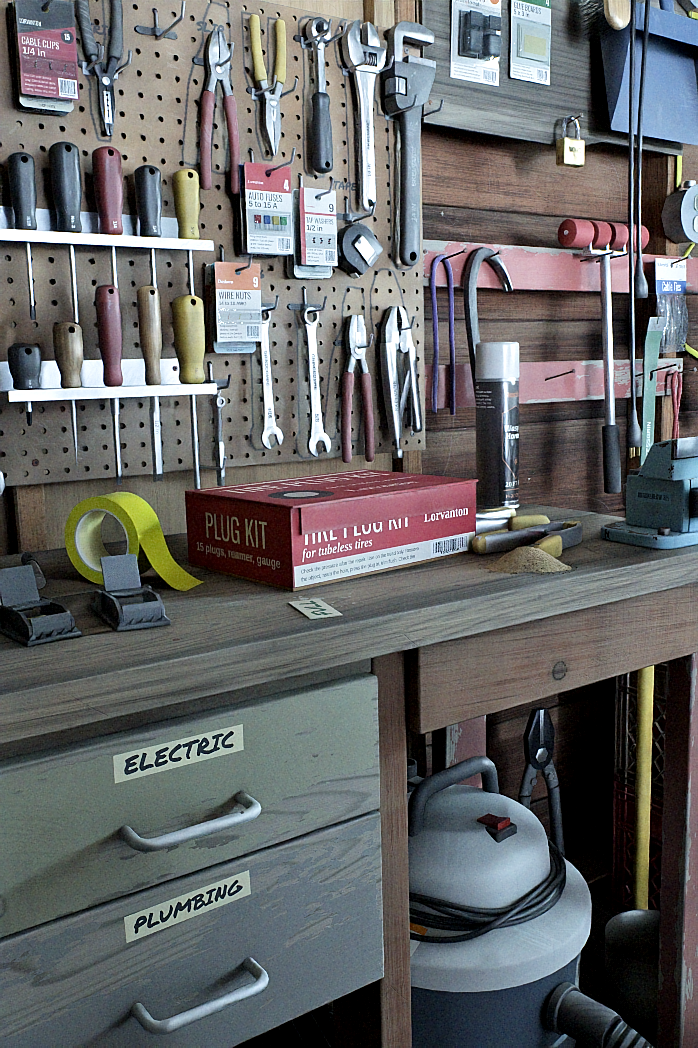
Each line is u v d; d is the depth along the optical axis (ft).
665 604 3.582
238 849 2.645
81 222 3.879
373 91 4.506
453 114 4.954
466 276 5.023
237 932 2.676
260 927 2.718
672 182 6.020
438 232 5.394
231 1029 2.703
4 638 2.662
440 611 2.909
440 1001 3.702
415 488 3.429
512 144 5.626
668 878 4.040
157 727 2.480
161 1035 2.577
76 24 3.781
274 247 4.235
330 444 4.575
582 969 5.669
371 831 2.907
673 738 3.936
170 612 2.901
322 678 2.817
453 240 5.461
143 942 2.513
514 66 5.117
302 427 4.587
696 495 3.670
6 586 2.754
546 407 6.041
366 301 4.707
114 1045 2.501
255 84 4.240
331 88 4.457
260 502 3.195
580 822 6.710
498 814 4.048
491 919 3.736
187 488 4.502
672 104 5.693
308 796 2.758
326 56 4.422
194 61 4.062
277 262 4.406
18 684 2.258
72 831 2.365
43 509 4.040
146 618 2.732
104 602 2.852
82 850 2.386
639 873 5.494
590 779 6.717
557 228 5.906
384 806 3.002
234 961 2.682
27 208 3.612
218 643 2.553
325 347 4.606
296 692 2.720
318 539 3.169
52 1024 2.396
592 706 6.636
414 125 4.615
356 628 2.738
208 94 4.043
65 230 3.704
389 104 4.564
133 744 2.430
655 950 5.300
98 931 2.437
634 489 3.843
